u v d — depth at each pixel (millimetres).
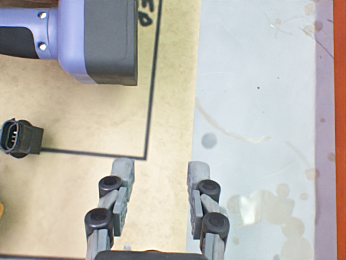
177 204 263
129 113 275
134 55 192
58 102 269
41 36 203
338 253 271
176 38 298
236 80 298
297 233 272
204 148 278
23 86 268
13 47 205
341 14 316
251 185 276
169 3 306
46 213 247
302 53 315
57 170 256
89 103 272
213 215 142
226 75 298
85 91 274
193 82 290
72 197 253
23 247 240
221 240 136
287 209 276
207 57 299
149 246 252
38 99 267
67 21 187
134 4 189
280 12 322
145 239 253
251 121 290
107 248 130
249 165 280
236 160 280
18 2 285
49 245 242
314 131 297
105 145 266
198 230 149
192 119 282
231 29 310
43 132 261
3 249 237
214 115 287
